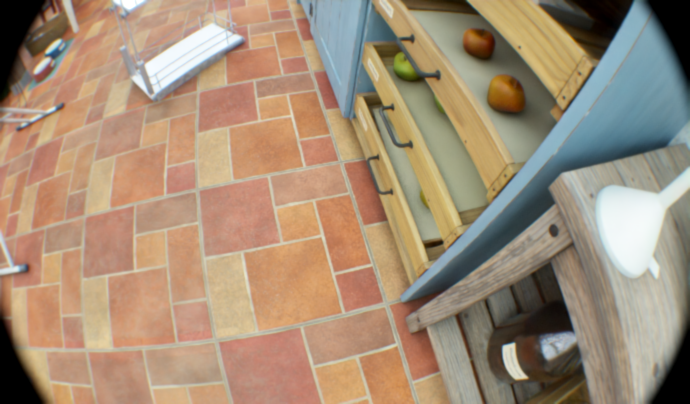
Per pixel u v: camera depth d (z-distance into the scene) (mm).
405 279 881
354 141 1085
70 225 824
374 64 710
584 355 262
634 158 290
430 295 865
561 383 582
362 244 918
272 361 742
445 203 540
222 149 1022
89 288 744
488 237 493
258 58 1257
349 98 920
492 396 619
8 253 658
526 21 266
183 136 1034
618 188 234
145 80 995
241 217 918
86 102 1088
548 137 289
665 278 212
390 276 881
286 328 789
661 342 177
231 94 1144
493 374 647
